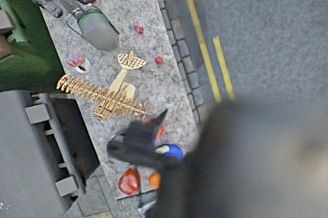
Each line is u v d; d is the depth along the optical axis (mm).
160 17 364
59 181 392
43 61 499
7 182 354
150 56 375
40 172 374
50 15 381
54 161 405
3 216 371
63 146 407
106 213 1558
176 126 395
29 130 367
